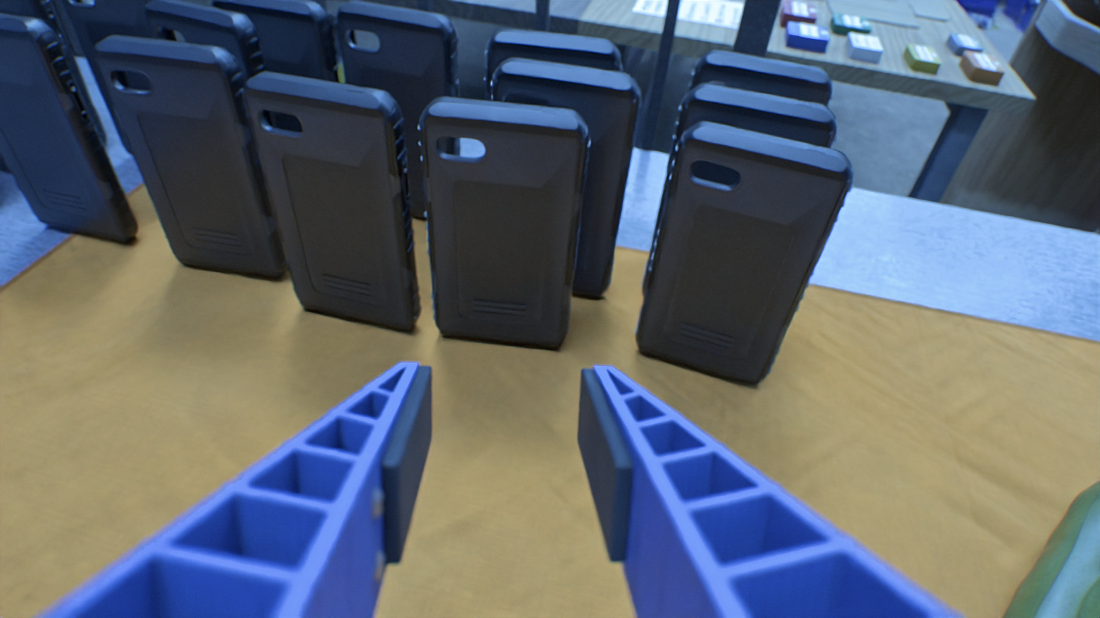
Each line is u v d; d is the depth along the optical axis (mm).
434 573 269
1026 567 288
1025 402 368
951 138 991
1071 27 1422
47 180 392
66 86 344
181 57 305
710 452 67
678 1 558
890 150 2470
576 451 321
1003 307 436
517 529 287
